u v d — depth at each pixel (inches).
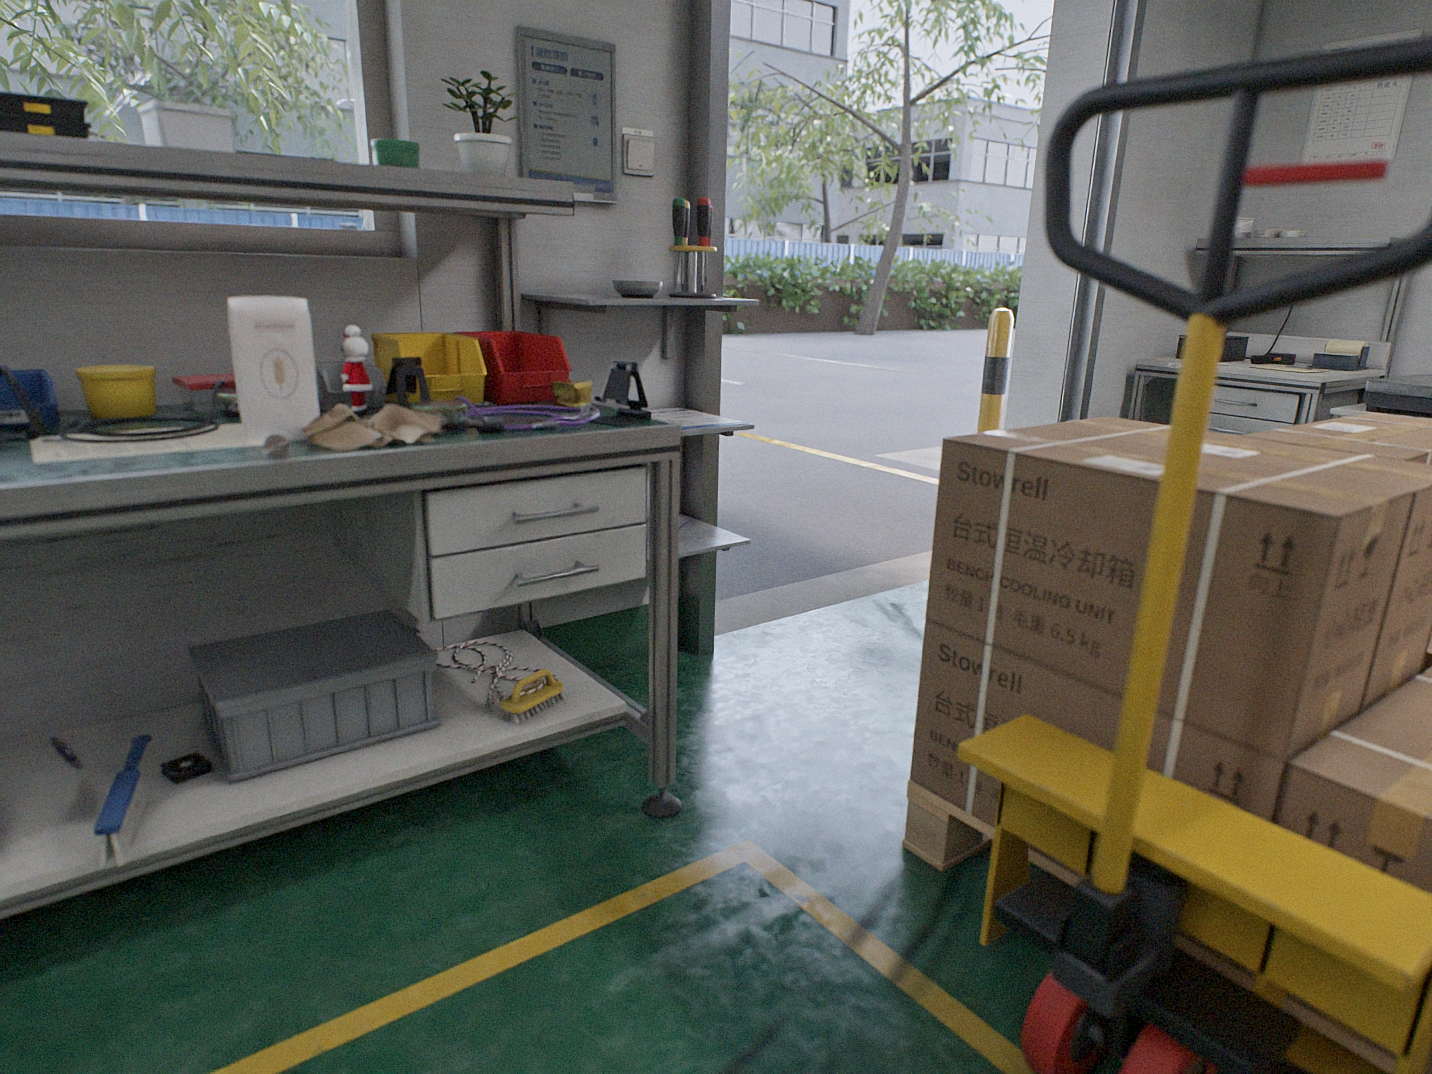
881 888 64.15
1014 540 56.73
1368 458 56.70
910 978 55.99
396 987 54.20
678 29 85.69
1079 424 66.87
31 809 56.96
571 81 80.34
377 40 74.10
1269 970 42.90
